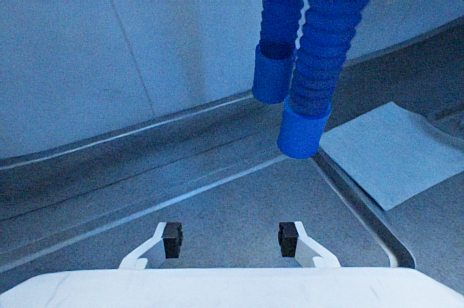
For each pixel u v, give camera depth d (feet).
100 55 0.991
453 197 1.387
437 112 1.659
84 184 1.364
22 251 1.167
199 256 1.183
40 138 1.137
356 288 0.368
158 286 0.366
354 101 1.895
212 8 1.044
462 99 1.719
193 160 1.557
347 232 1.250
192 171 1.504
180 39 1.079
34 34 0.890
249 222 1.285
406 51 1.771
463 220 1.310
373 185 1.417
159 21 0.992
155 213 1.321
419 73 2.071
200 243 1.221
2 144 1.106
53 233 1.172
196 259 1.175
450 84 1.982
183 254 1.189
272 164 1.516
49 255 1.197
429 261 1.183
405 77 2.022
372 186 1.412
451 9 1.766
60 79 0.997
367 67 1.706
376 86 1.932
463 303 0.361
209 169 1.390
